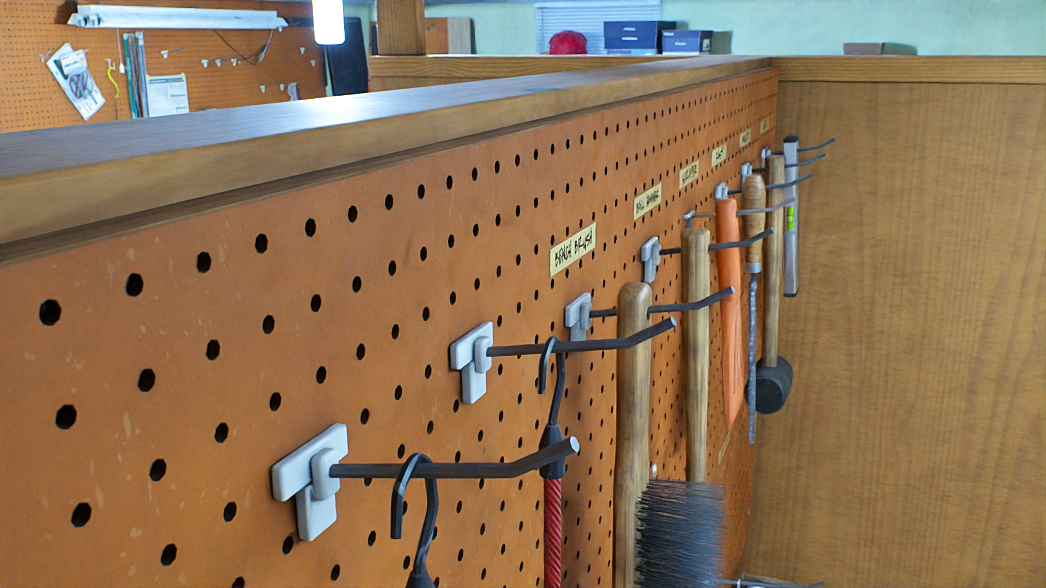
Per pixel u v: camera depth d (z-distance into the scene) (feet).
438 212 1.247
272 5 16.994
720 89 3.119
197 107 15.428
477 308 1.399
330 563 1.074
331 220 1.008
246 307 0.887
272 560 0.966
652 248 2.340
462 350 1.323
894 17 16.273
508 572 1.636
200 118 1.236
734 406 2.837
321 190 0.985
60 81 12.818
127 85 13.983
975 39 15.875
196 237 0.813
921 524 5.033
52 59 12.665
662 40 16.546
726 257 2.743
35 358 0.668
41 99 12.601
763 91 4.108
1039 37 15.503
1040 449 4.696
